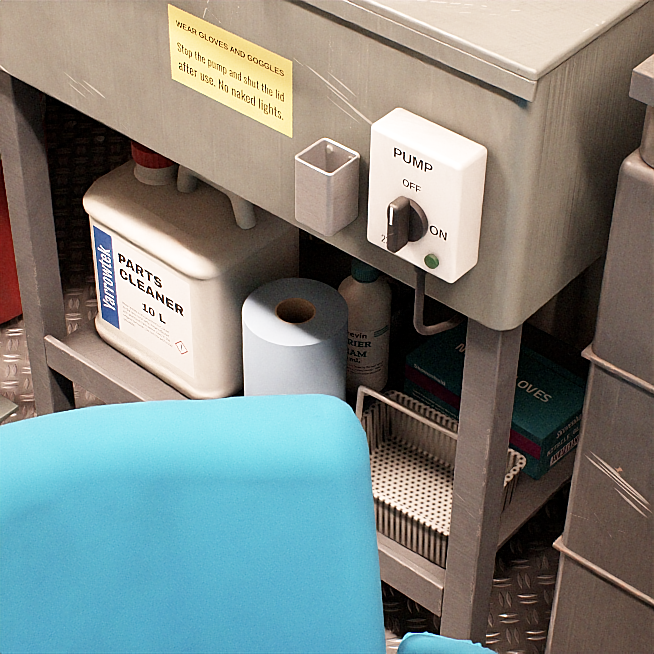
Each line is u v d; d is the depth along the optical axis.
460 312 1.580
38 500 1.272
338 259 2.353
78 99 1.816
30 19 1.800
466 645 1.517
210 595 1.390
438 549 1.905
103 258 2.102
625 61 1.493
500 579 2.146
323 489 1.353
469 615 1.866
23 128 1.982
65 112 2.942
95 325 2.238
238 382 2.118
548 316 2.320
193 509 1.339
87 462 1.290
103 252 2.094
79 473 1.287
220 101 1.655
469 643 1.531
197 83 1.665
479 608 1.876
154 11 1.653
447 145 1.443
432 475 2.031
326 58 1.523
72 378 2.190
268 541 1.370
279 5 1.529
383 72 1.483
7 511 1.255
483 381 1.646
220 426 1.328
